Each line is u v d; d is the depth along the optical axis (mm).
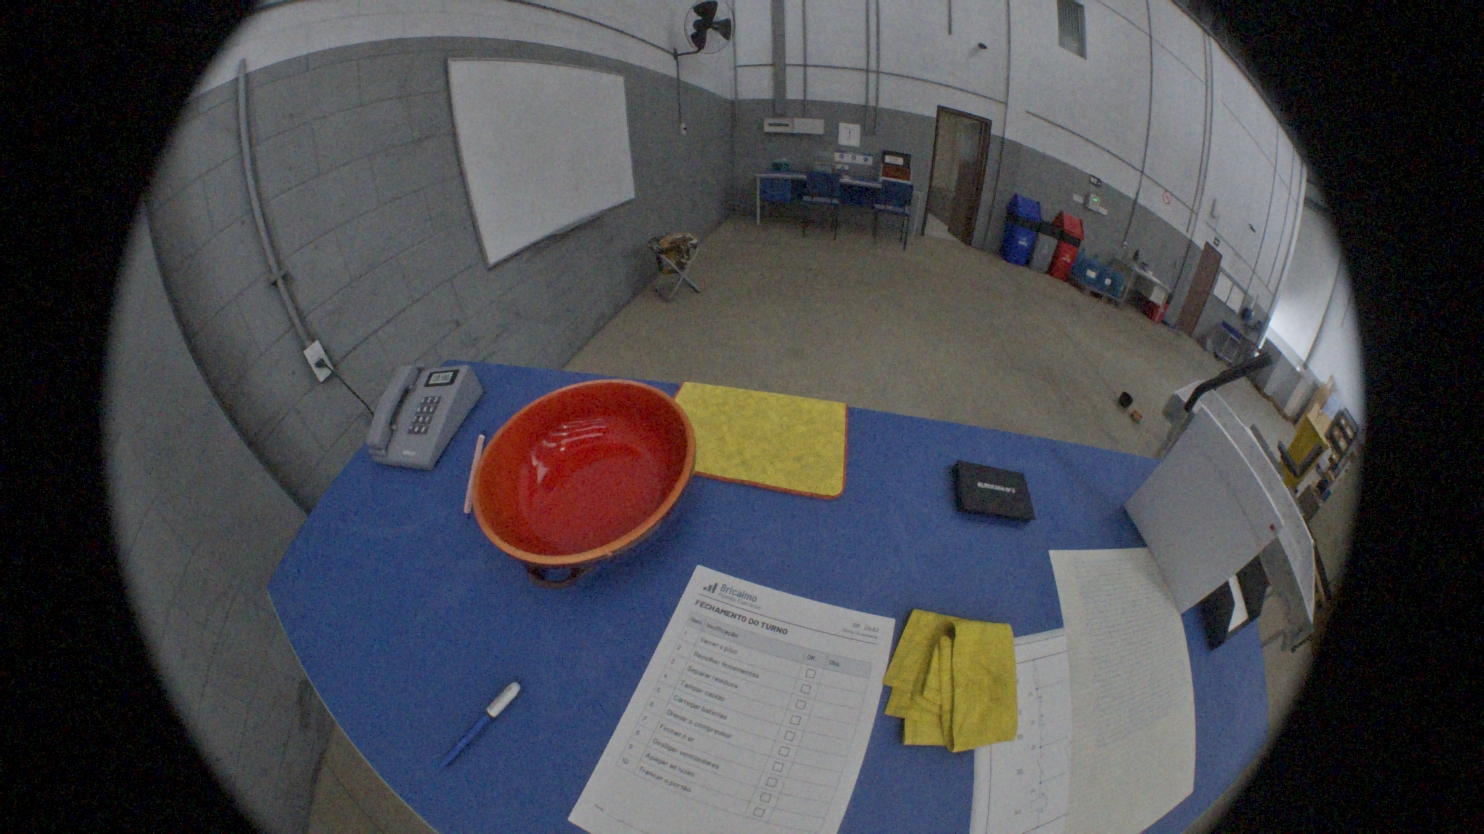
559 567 265
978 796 141
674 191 2935
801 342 2078
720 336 2147
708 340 2116
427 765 148
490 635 276
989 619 275
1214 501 158
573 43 1132
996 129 3014
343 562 297
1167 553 231
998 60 2253
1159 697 116
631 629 299
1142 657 169
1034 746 159
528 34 850
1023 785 131
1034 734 168
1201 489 184
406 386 492
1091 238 3363
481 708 215
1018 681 217
